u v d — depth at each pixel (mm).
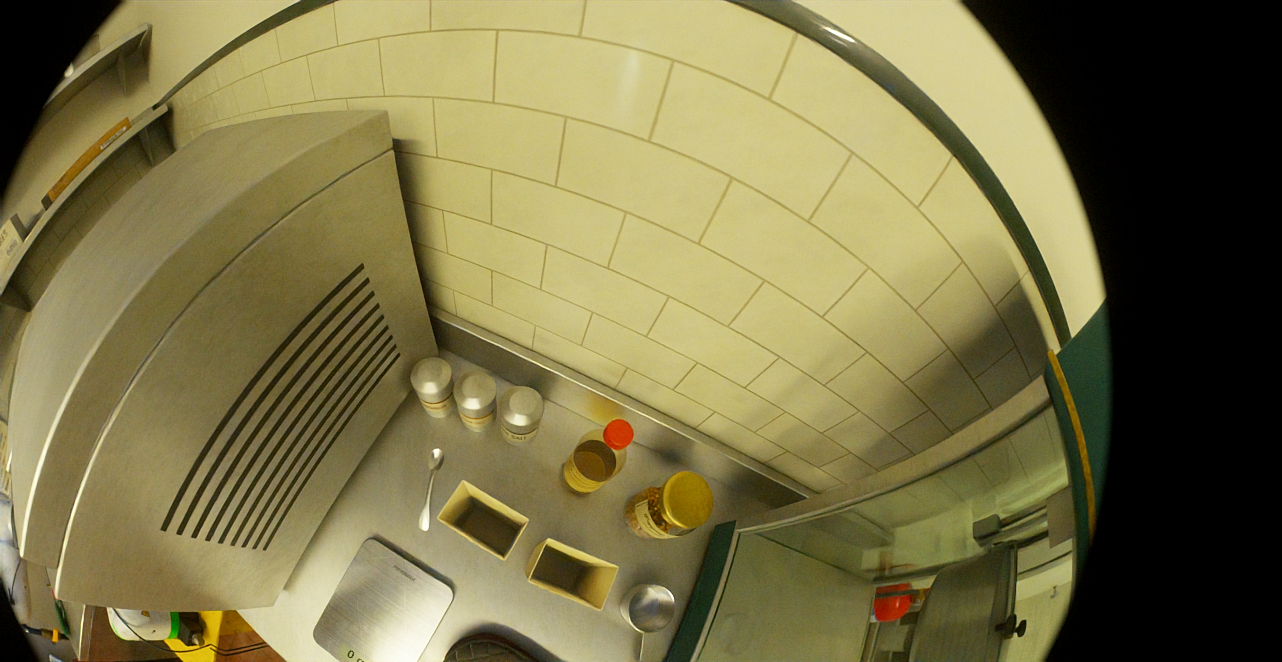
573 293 408
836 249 200
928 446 257
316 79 247
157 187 179
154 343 128
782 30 93
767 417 407
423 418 578
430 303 579
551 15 152
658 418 514
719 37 122
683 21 123
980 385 154
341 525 467
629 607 414
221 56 190
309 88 261
